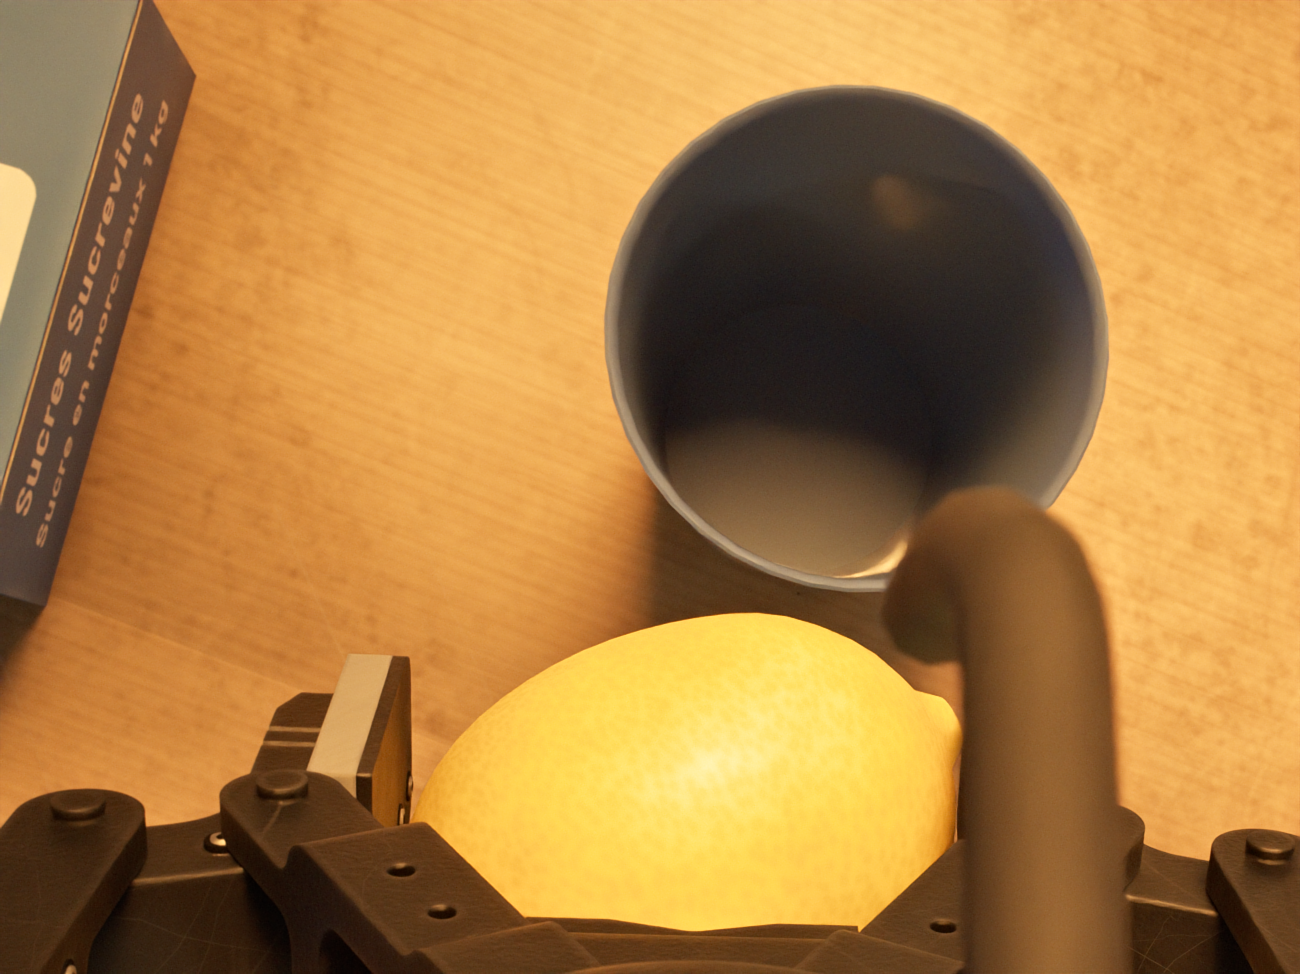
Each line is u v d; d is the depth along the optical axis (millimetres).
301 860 220
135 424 460
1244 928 238
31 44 406
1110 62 491
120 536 460
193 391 462
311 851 219
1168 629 494
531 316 472
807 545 478
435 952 199
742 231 419
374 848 220
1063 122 489
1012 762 62
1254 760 497
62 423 433
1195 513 494
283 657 465
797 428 478
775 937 227
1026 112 488
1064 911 61
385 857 219
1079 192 490
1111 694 65
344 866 217
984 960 61
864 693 282
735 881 268
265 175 464
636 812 266
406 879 215
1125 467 492
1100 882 62
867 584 368
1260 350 496
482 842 269
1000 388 430
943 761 291
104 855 225
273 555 464
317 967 222
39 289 406
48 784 458
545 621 473
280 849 230
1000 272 408
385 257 467
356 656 278
